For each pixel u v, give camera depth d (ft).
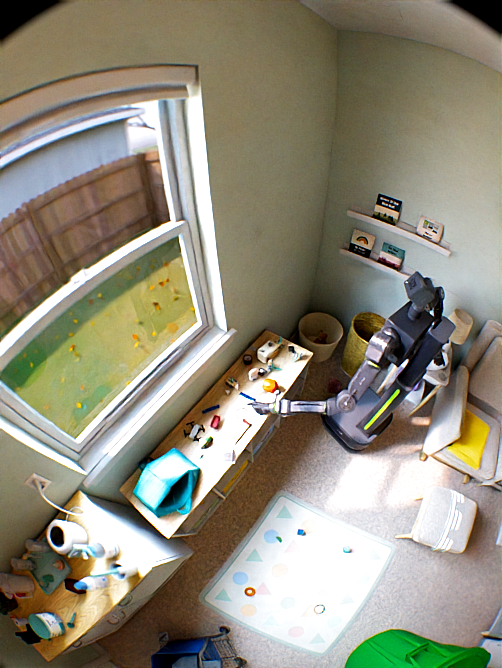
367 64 2.145
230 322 4.376
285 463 5.768
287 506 5.083
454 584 3.054
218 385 4.823
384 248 5.184
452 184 3.173
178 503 3.317
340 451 5.888
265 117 2.376
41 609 1.240
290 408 3.930
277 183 3.437
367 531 4.554
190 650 2.149
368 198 4.628
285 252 4.845
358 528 4.626
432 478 5.139
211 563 4.251
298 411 3.854
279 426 6.199
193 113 1.769
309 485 5.398
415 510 4.688
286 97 2.356
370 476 5.412
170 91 1.392
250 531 4.743
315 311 8.116
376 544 4.296
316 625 3.139
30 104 0.541
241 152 2.497
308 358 5.190
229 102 1.850
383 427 5.392
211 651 2.347
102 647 2.183
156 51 0.866
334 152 4.248
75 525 2.175
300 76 2.196
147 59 0.893
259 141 2.596
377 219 4.694
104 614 1.549
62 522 1.997
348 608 3.339
